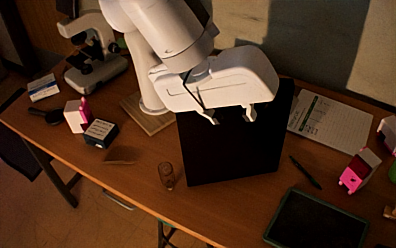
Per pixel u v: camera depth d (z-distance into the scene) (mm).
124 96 1155
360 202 804
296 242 736
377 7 843
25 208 1703
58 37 2124
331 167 891
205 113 532
